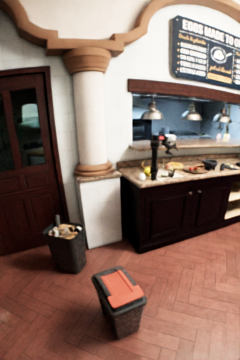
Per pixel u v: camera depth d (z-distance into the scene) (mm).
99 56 1569
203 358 1322
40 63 1603
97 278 1448
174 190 2211
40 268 2230
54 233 2001
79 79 1705
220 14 1918
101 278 1444
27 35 1321
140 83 2056
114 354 1390
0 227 2239
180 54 2006
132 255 2430
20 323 1591
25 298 1842
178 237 2592
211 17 1910
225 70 2316
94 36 1580
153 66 2032
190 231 2670
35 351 1377
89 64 1590
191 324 1594
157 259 2356
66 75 1758
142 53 1911
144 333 1545
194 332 1525
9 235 2334
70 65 1617
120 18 1561
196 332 1523
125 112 2195
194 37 1944
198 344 1427
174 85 2211
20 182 2111
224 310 1687
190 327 1569
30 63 1566
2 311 1685
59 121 1964
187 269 2191
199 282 2013
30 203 2284
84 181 2092
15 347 1388
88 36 1561
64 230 1984
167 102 5868
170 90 2226
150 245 2455
